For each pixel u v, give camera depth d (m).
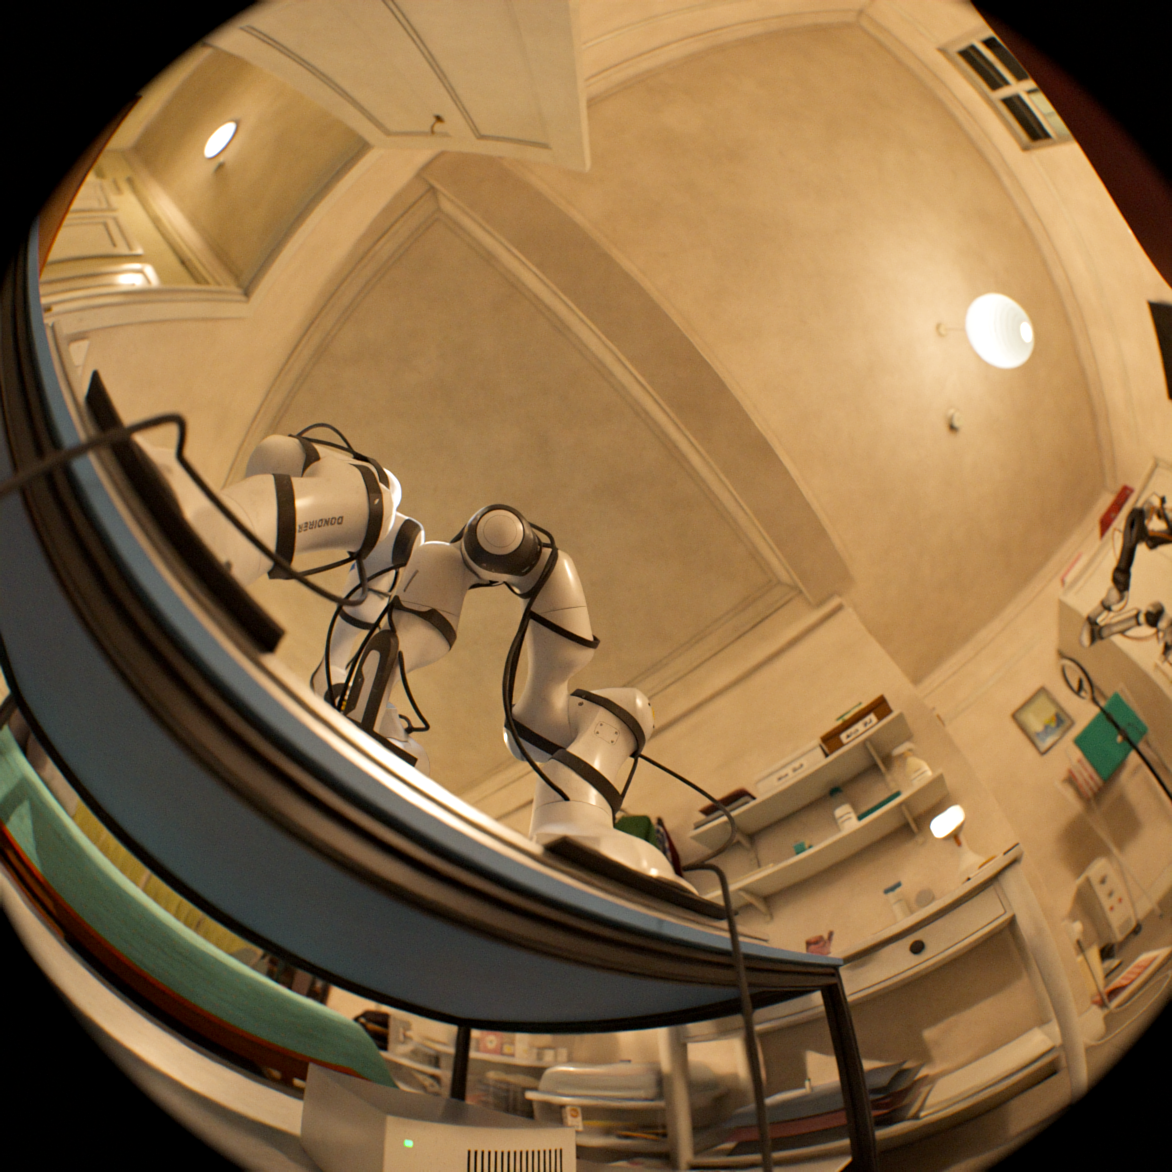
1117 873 0.734
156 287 0.527
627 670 2.663
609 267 1.387
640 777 2.228
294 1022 0.538
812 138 1.198
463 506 2.158
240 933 0.568
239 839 0.273
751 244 1.561
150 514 0.169
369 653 0.548
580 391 1.914
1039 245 1.198
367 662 0.540
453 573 0.634
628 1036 1.052
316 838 0.175
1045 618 2.207
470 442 2.006
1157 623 0.536
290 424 1.871
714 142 1.275
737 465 1.779
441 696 2.749
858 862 1.124
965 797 0.990
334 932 0.400
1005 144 0.704
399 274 1.570
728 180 1.390
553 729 0.654
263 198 1.145
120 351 0.532
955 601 2.509
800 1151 0.229
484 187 1.178
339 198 0.921
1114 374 1.306
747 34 0.773
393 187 1.094
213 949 0.548
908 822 1.086
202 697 0.160
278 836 0.253
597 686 2.717
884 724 1.245
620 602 2.441
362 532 0.491
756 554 2.311
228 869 0.338
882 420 1.959
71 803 0.490
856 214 1.415
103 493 0.126
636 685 2.702
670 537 2.268
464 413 1.936
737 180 1.386
